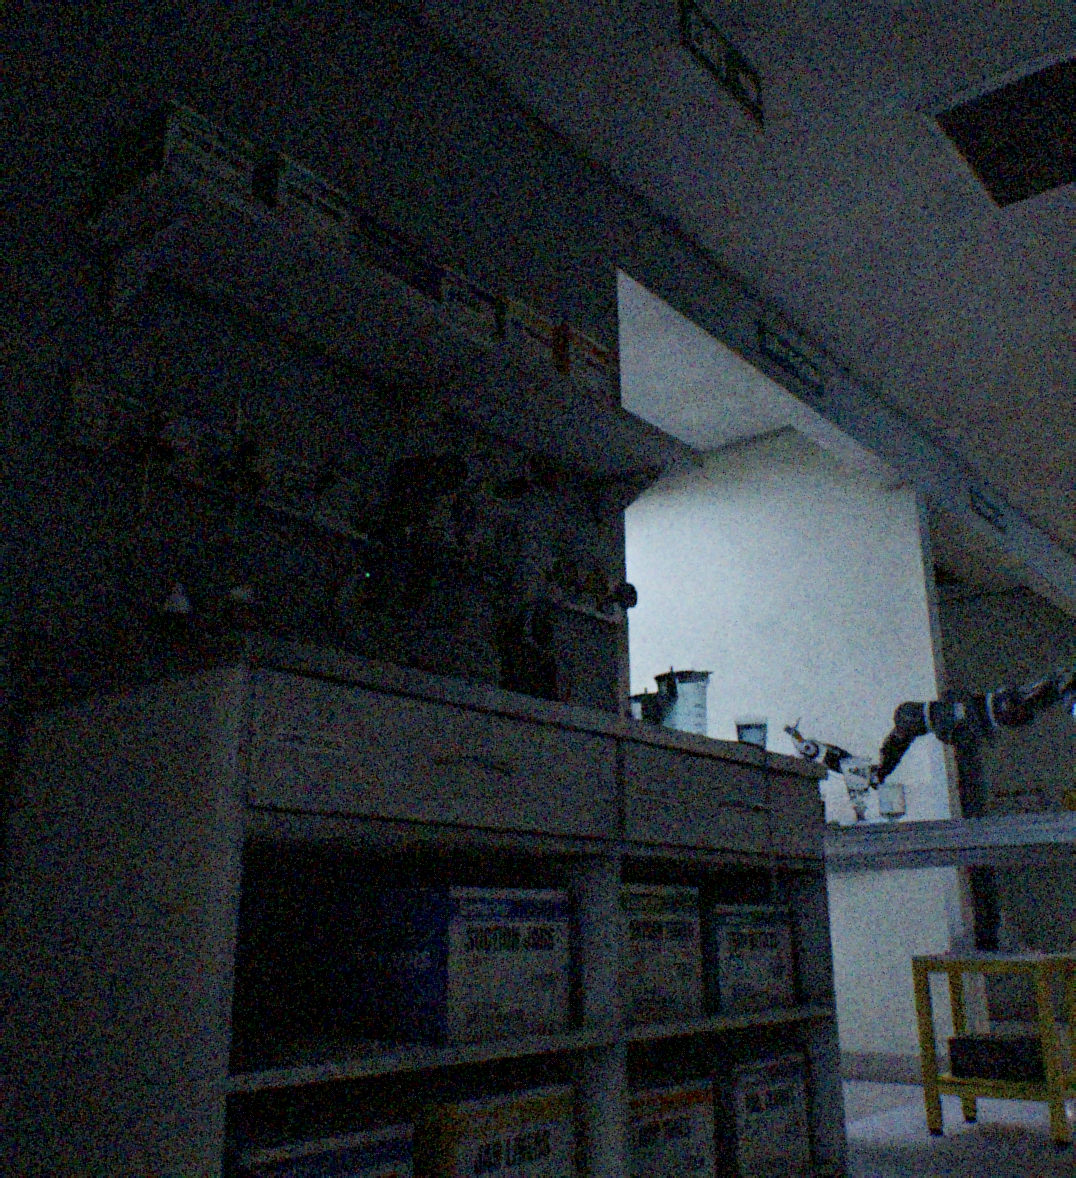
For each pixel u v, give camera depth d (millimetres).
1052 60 2850
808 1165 2229
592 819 1804
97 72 1979
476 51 2824
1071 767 7283
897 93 2978
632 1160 1824
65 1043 1406
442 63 2771
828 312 4032
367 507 1746
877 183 3337
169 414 1799
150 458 1834
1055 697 3347
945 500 5088
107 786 1475
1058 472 5465
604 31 2765
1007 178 3303
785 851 2269
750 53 2838
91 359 1861
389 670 1513
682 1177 1908
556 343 2594
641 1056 2251
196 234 1878
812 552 5026
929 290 3899
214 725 1364
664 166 3255
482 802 1615
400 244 2514
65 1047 1404
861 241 3618
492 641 1939
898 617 4715
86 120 1942
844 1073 4431
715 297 3685
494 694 1667
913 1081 4268
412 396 2427
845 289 3888
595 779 1830
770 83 2939
